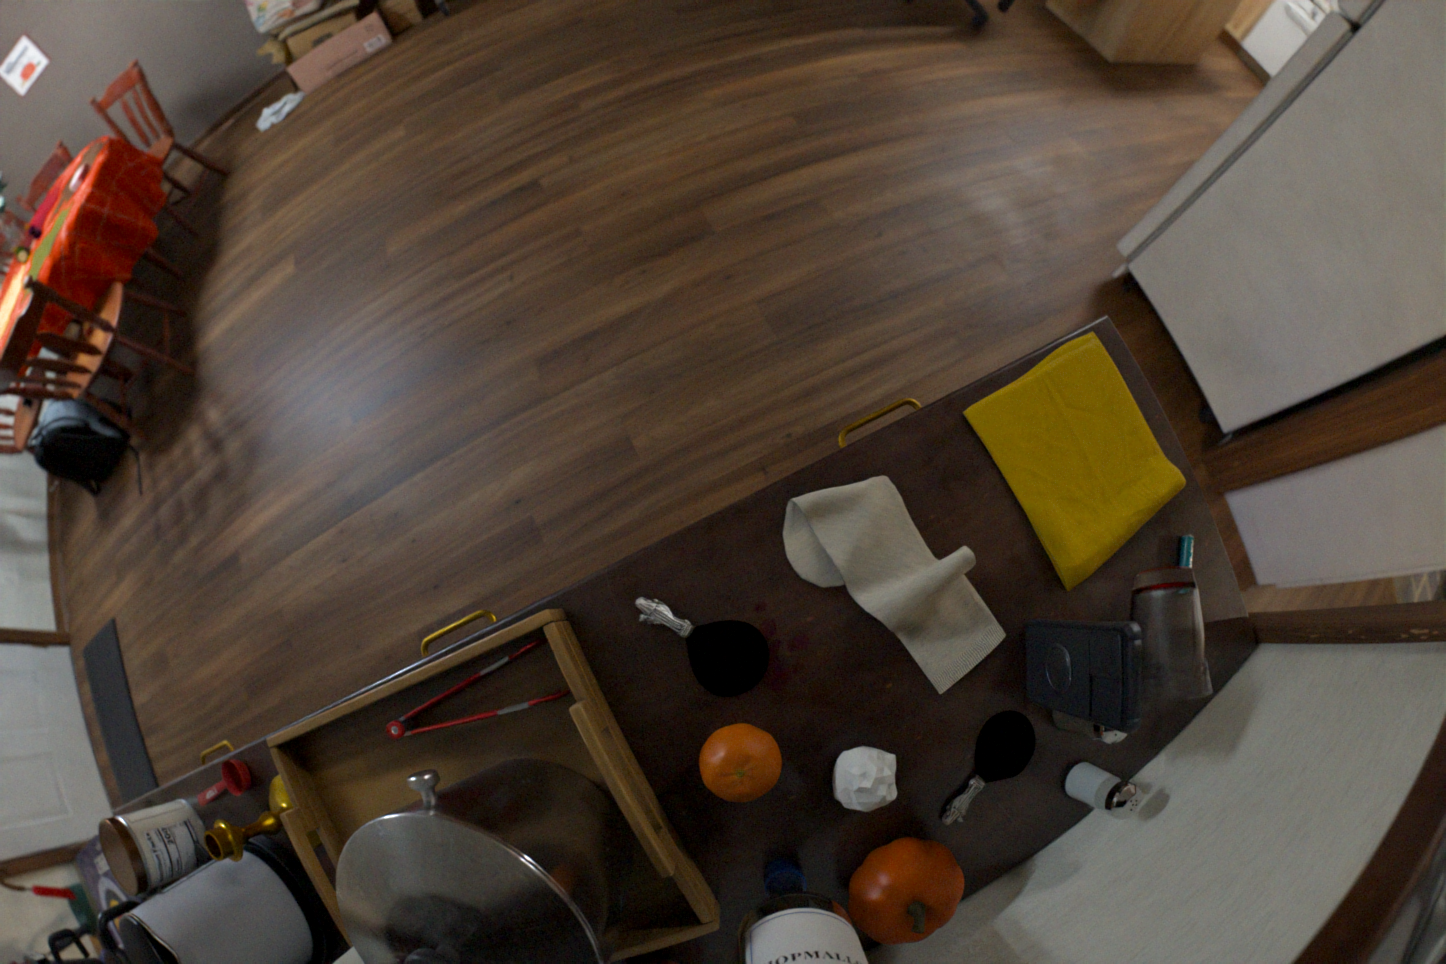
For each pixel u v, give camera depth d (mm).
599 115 1569
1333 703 264
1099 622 326
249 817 385
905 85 1614
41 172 746
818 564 445
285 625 1242
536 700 393
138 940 155
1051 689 377
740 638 424
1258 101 643
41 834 574
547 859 252
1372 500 760
